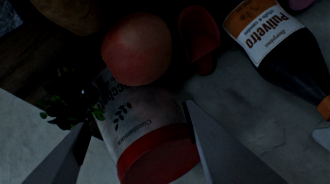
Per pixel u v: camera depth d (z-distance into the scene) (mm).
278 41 390
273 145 450
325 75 360
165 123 368
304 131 439
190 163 422
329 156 411
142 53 340
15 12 284
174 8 412
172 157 387
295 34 384
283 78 381
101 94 411
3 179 640
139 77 356
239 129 481
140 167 370
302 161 424
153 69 354
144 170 379
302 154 428
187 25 426
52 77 384
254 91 495
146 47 339
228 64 533
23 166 629
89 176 555
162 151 365
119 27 347
